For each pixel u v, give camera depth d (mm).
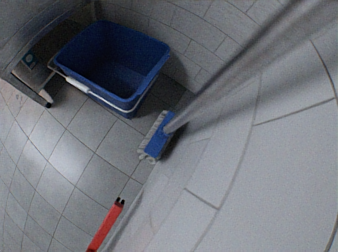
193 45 440
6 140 356
